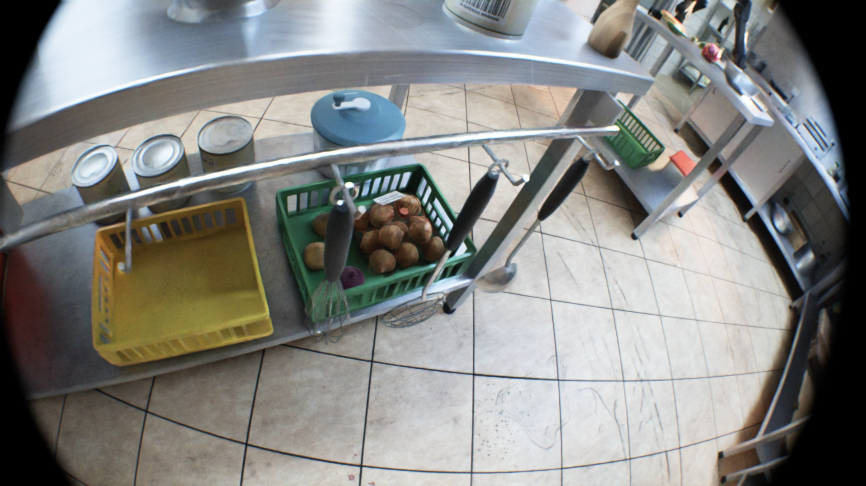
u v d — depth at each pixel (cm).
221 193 94.1
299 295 85.0
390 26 32.0
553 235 152.6
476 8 34.6
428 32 33.1
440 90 192.9
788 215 209.1
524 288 132.8
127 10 26.0
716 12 310.9
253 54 24.5
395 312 115.0
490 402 105.4
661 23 127.9
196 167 96.9
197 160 98.4
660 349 132.9
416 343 110.9
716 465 104.3
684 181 134.5
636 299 144.9
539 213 54.9
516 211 79.7
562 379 115.5
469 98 195.7
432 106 181.9
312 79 28.2
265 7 29.1
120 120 21.3
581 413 109.2
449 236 47.3
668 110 303.6
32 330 54.4
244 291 80.2
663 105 306.4
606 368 121.7
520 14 34.8
